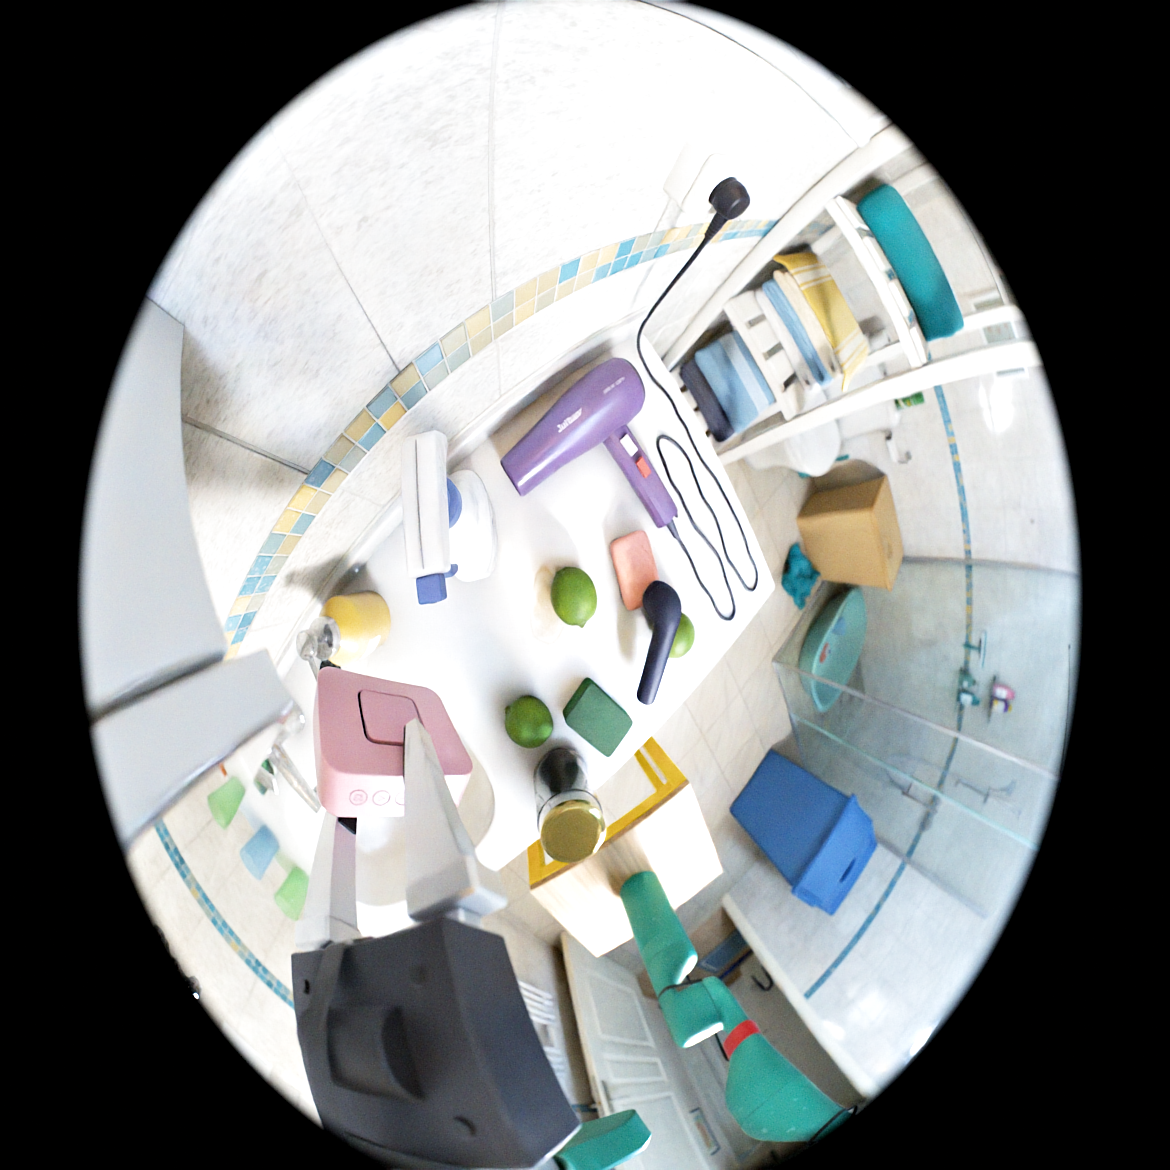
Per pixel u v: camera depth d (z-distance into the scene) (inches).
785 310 16.58
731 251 13.04
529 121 2.51
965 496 22.73
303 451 6.24
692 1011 9.44
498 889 3.14
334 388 5.72
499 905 3.05
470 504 10.13
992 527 17.45
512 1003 2.09
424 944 2.04
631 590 17.47
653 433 18.12
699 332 23.81
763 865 66.94
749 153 4.42
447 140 2.16
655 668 16.36
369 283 4.10
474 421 14.24
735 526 19.82
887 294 7.20
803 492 61.45
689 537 19.12
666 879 21.51
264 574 7.82
